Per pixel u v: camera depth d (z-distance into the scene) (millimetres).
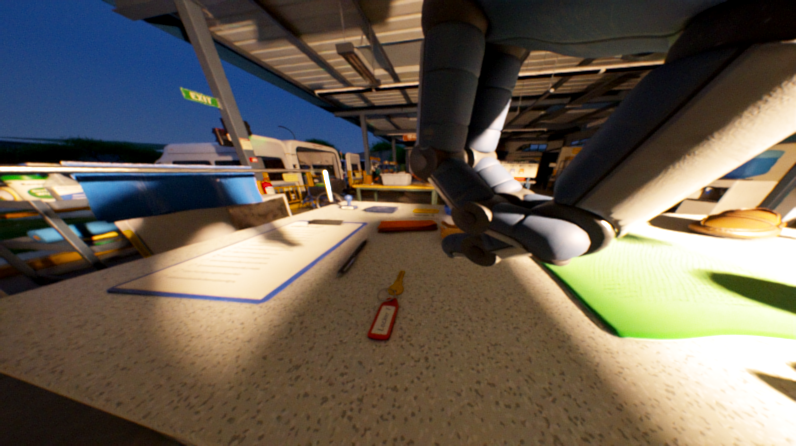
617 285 223
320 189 2934
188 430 99
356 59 2192
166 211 446
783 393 117
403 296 205
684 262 282
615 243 355
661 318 172
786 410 108
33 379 124
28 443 505
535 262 284
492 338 154
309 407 109
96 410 575
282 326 165
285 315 178
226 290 209
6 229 3564
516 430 99
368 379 123
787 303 194
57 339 151
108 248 934
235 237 383
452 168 58
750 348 147
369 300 199
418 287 222
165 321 170
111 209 369
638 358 138
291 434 97
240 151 2606
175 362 134
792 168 1632
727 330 159
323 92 3200
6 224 3982
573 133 9973
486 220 51
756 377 126
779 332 158
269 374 126
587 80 4313
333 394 115
